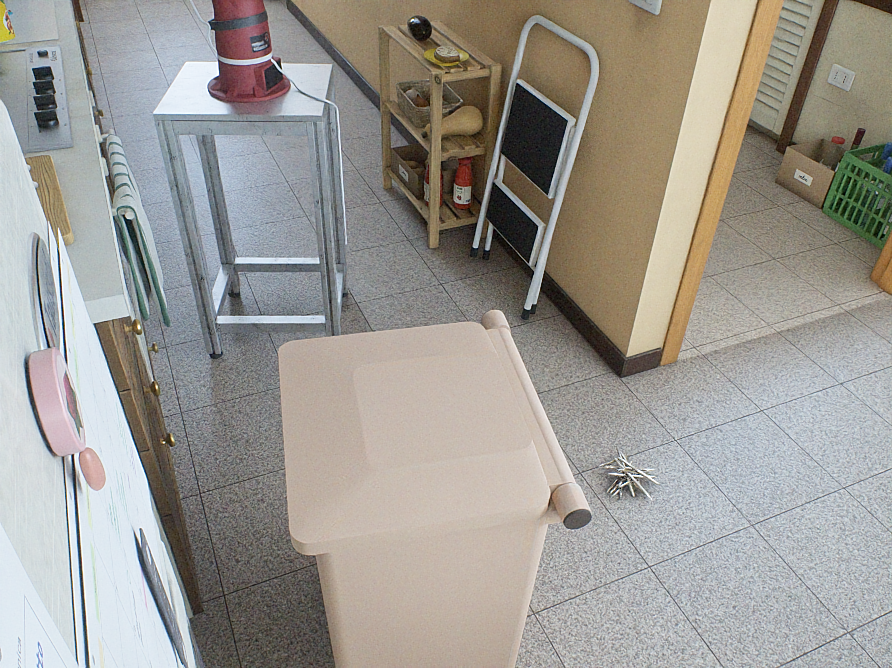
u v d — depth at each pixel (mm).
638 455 2044
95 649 231
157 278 1688
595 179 2176
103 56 4272
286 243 2813
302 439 1148
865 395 2261
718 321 2523
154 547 478
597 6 1976
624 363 2246
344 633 1190
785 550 1820
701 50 1678
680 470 2007
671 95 1794
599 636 1632
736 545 1827
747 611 1690
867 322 2545
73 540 247
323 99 1884
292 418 1183
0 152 307
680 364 2345
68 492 259
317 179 1927
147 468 1246
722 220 3050
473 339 1340
